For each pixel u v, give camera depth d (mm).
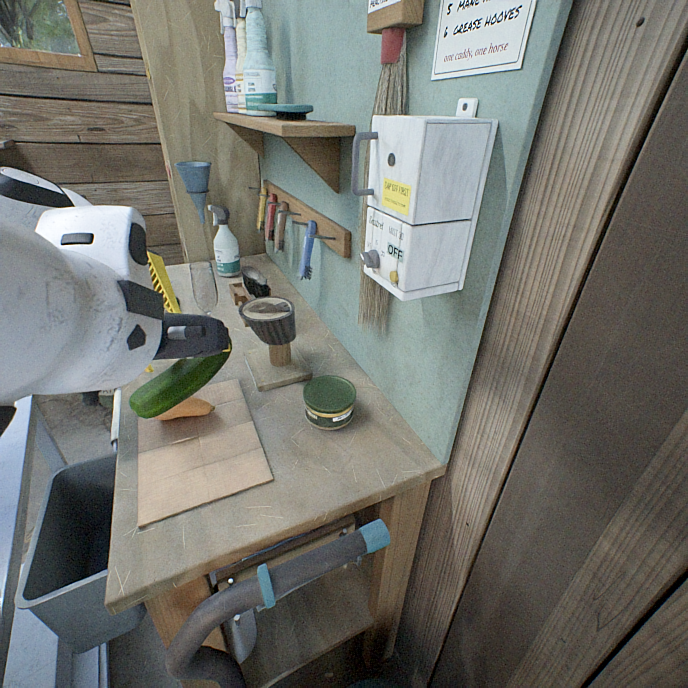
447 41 473
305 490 626
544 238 424
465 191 453
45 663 877
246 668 890
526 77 390
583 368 410
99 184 2188
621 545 415
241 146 1423
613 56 335
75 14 1903
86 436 1852
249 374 889
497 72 419
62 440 1828
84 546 760
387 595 912
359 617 978
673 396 340
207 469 652
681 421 340
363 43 643
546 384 459
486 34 421
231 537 555
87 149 2093
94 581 557
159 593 515
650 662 417
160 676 1102
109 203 2252
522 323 474
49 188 558
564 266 408
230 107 1204
